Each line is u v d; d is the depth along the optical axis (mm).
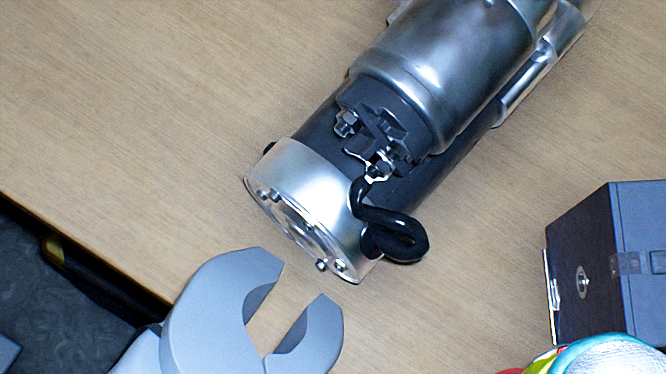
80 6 731
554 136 734
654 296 579
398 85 559
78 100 717
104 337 1530
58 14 729
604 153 734
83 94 718
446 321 701
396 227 617
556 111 738
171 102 721
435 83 562
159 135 715
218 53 730
